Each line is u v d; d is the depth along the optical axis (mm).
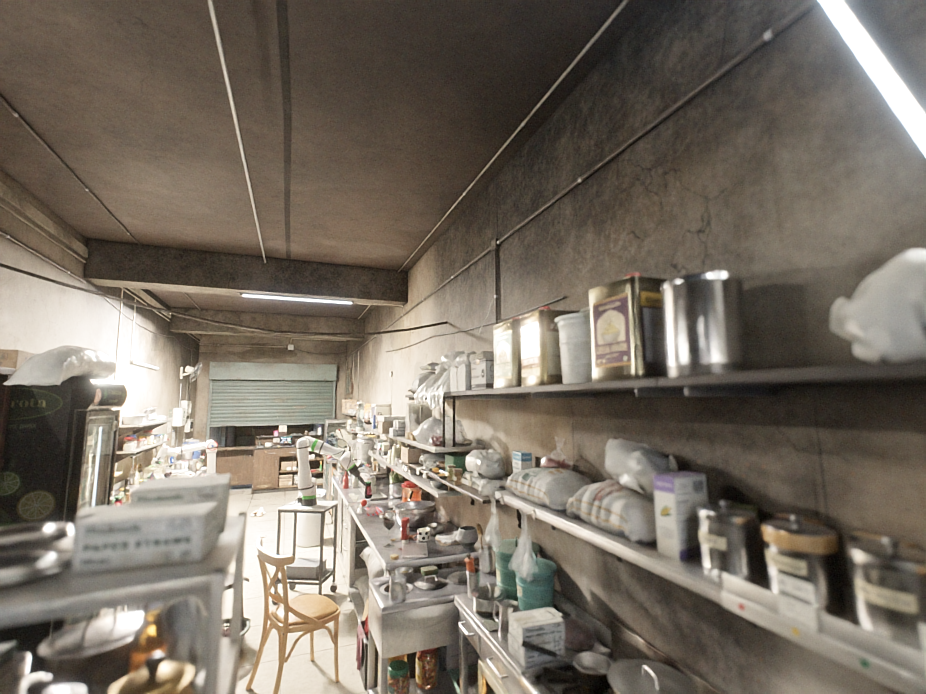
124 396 3189
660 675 1438
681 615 1574
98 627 1036
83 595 744
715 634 1453
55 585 785
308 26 1905
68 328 4039
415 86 2257
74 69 2163
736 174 1438
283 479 9506
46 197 3480
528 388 1935
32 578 801
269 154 2867
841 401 1148
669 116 1703
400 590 2378
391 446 5024
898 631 846
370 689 2586
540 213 2556
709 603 1475
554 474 1993
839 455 1149
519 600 2096
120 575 823
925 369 747
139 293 5784
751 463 1357
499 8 1822
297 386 10403
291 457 10022
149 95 2332
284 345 10439
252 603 4203
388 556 2905
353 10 1828
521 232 2760
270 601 4238
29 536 1011
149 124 2570
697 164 1576
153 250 4517
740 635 1376
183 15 1859
